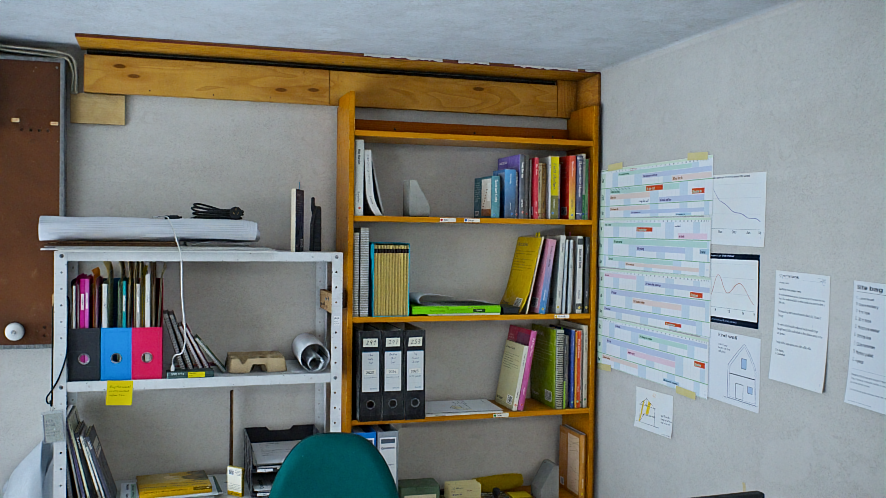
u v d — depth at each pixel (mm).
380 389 3118
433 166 3460
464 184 3500
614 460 3291
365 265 3138
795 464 2338
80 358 2778
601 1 2392
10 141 2943
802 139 2322
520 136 3529
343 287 3181
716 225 2685
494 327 3550
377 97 3342
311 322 3333
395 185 3417
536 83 3542
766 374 2455
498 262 3549
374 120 3352
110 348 2797
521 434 3595
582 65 3314
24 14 2619
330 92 3289
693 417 2797
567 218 3375
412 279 3445
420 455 3470
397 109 3413
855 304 2136
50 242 2772
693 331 2796
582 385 3408
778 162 2413
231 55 3144
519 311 3326
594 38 2850
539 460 3621
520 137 3529
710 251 2715
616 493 3275
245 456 3173
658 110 3011
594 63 3272
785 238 2384
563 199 3410
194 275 3204
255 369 3058
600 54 3105
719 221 2670
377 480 2639
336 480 2631
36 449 2994
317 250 3144
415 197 3202
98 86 3052
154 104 3150
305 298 3324
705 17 2552
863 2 2118
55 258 2733
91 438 2835
